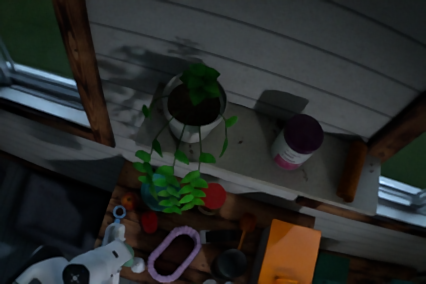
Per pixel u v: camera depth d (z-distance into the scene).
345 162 0.810
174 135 0.793
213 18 0.624
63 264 0.778
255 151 0.811
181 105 0.726
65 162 1.753
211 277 1.283
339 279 1.528
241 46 0.673
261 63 0.702
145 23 0.680
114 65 0.843
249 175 0.785
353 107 0.738
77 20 0.685
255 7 0.574
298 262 1.170
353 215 1.271
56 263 0.765
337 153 0.841
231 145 0.808
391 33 0.525
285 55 0.661
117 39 0.747
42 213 1.971
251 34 0.636
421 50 0.529
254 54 0.683
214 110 0.690
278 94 0.778
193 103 0.678
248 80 0.763
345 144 0.855
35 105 1.226
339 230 1.544
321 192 0.792
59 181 2.014
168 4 0.618
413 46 0.529
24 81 1.227
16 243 1.914
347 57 0.613
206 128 0.698
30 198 1.926
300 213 1.438
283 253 1.177
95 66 0.843
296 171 0.805
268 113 0.857
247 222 1.388
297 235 1.211
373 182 0.823
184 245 1.320
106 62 0.839
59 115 1.225
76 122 1.230
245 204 1.422
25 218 1.878
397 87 0.635
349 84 0.677
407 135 0.731
